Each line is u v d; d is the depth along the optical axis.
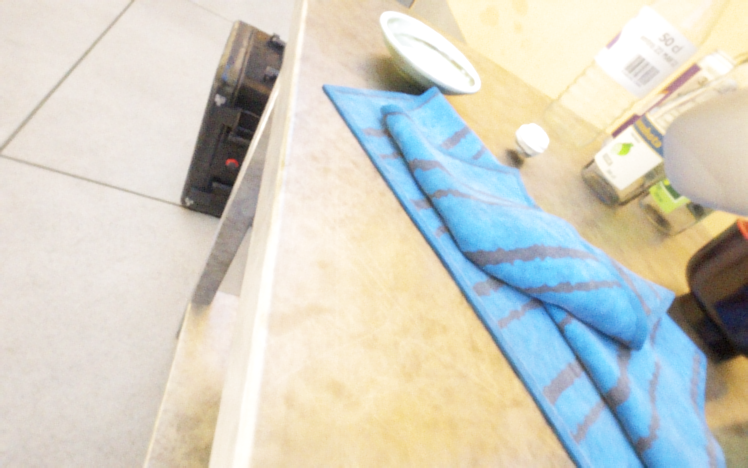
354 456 0.114
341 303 0.145
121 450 0.739
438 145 0.257
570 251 0.205
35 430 0.696
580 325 0.200
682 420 0.195
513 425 0.152
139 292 0.925
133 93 1.286
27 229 0.883
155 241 1.021
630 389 0.183
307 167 0.182
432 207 0.212
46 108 1.090
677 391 0.213
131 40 1.434
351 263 0.160
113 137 1.145
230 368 0.140
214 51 1.658
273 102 0.454
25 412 0.703
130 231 1.002
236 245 0.646
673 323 0.284
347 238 0.167
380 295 0.157
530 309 0.202
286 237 0.150
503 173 0.270
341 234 0.167
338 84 0.246
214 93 0.845
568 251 0.205
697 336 0.299
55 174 0.991
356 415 0.122
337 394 0.123
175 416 0.646
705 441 0.193
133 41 1.437
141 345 0.861
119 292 0.903
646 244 0.368
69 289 0.854
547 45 0.977
